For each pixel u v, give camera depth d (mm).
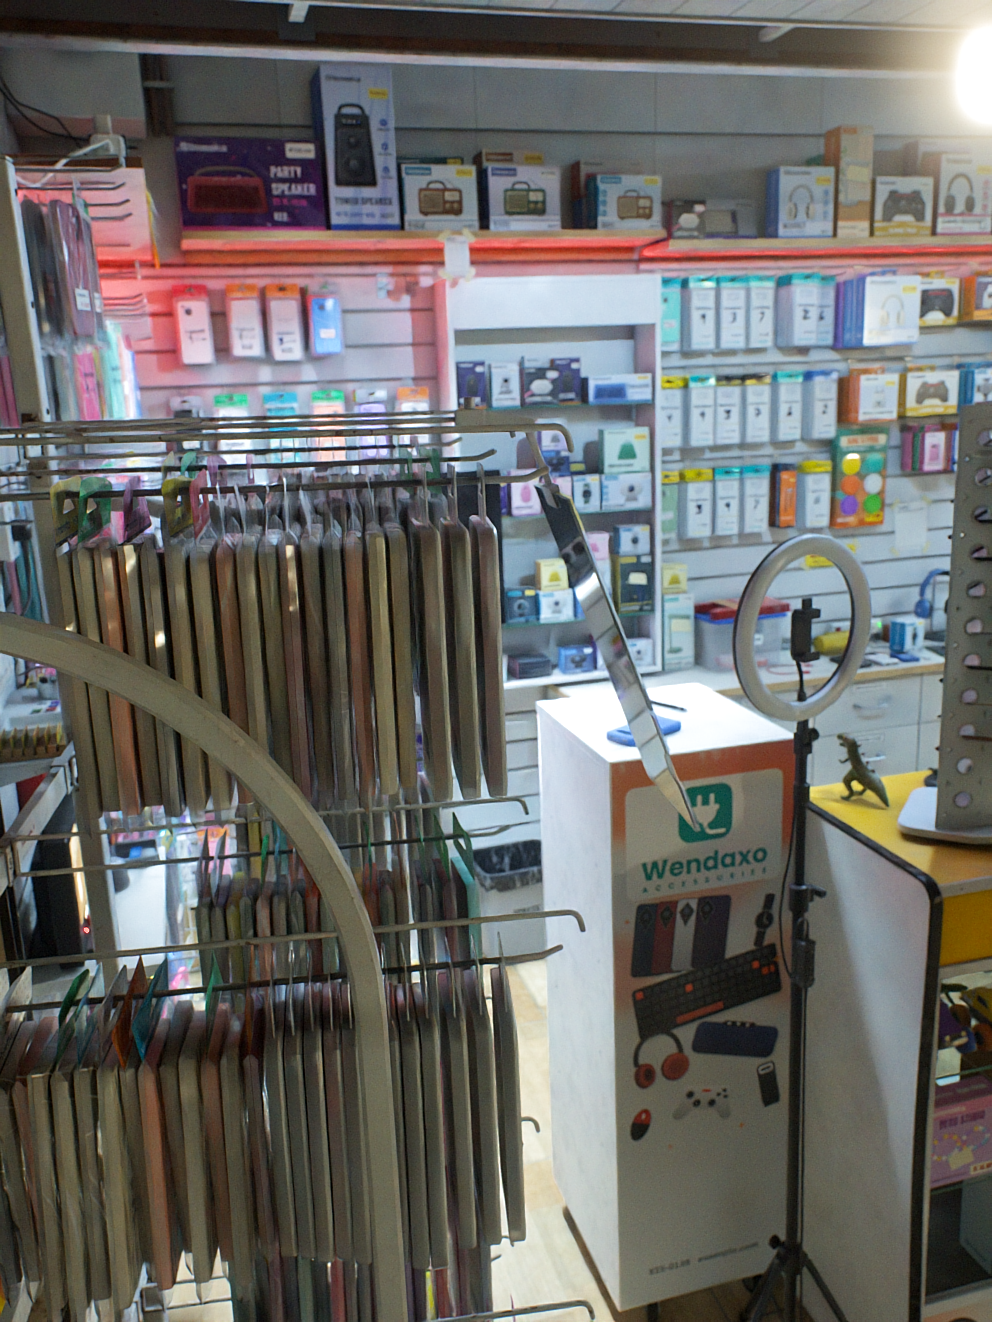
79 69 2784
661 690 2316
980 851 1811
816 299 3587
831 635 3861
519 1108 806
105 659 625
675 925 2007
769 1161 2188
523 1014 3321
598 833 1987
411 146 3275
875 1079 1887
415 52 1945
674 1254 2173
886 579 4036
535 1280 2346
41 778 1726
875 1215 1935
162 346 3196
